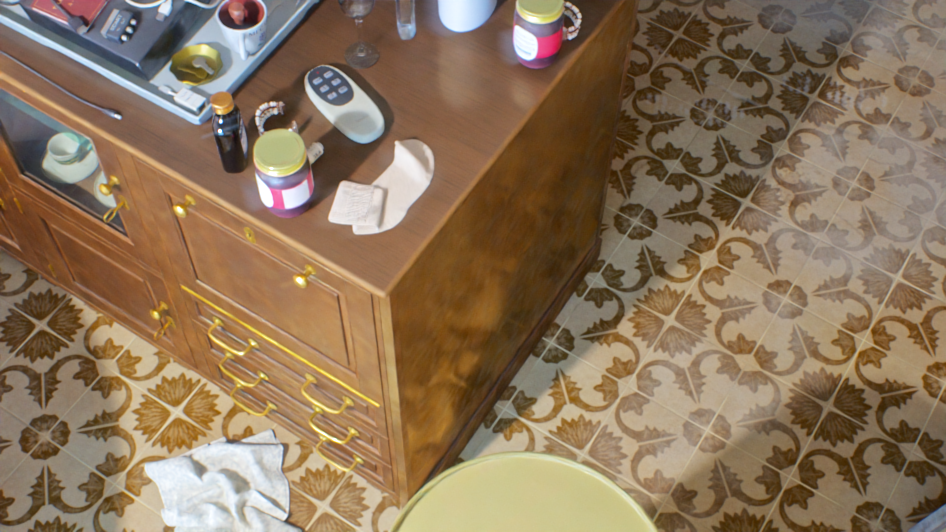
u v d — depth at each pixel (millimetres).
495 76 2006
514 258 2316
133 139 1923
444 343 2181
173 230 2111
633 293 2873
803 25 3337
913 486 2629
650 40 3297
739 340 2812
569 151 2295
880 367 2782
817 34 3321
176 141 1922
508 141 1938
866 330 2832
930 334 2830
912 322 2846
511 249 2269
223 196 1868
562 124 2172
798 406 2725
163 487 2588
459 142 1932
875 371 2776
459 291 2111
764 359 2787
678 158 3087
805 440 2682
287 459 2635
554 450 2658
